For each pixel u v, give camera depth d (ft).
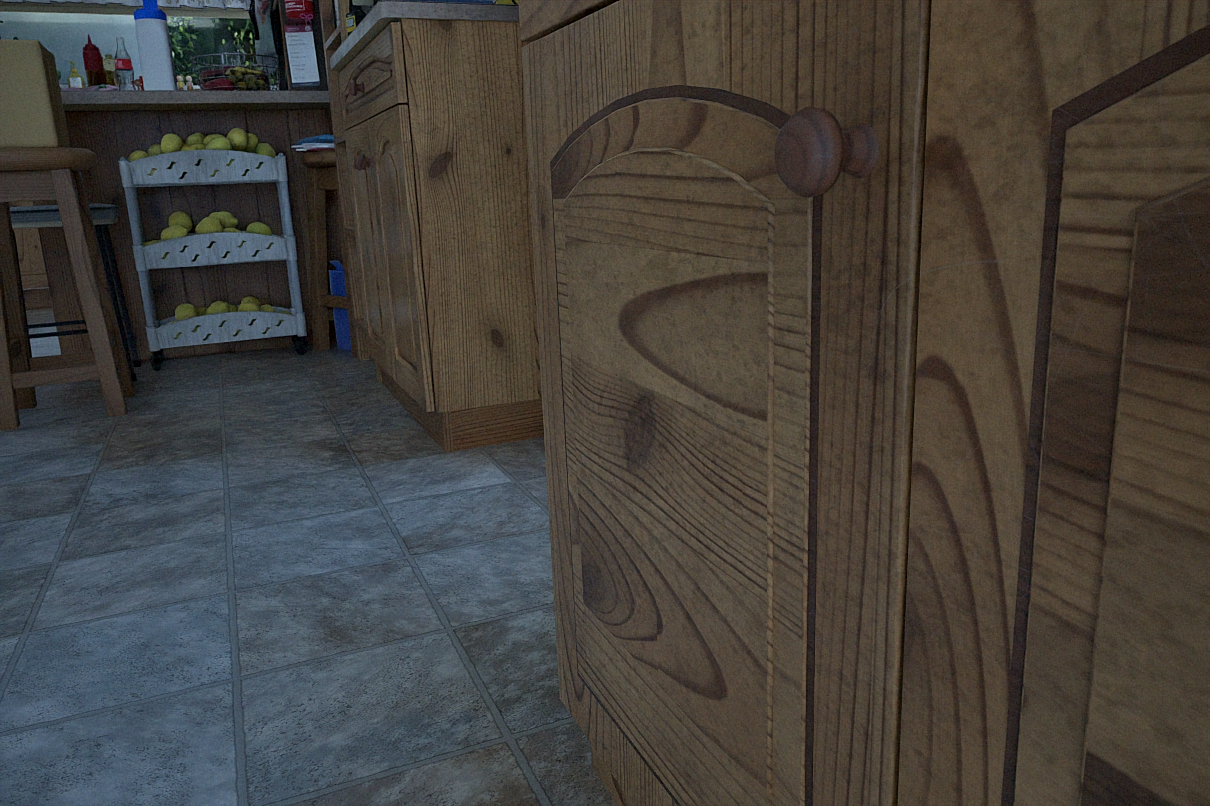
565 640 2.568
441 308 6.004
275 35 9.640
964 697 1.098
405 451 6.284
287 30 9.442
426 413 6.659
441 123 5.761
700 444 1.618
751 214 1.367
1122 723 0.879
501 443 6.377
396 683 3.338
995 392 0.991
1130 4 0.792
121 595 4.182
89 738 3.077
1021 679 1.009
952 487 1.071
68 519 5.219
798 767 1.466
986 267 0.979
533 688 3.266
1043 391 0.930
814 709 1.412
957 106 0.987
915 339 1.113
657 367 1.740
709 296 1.518
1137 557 0.840
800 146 1.078
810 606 1.382
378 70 6.098
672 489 1.750
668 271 1.645
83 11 16.704
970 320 1.010
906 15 1.039
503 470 5.774
